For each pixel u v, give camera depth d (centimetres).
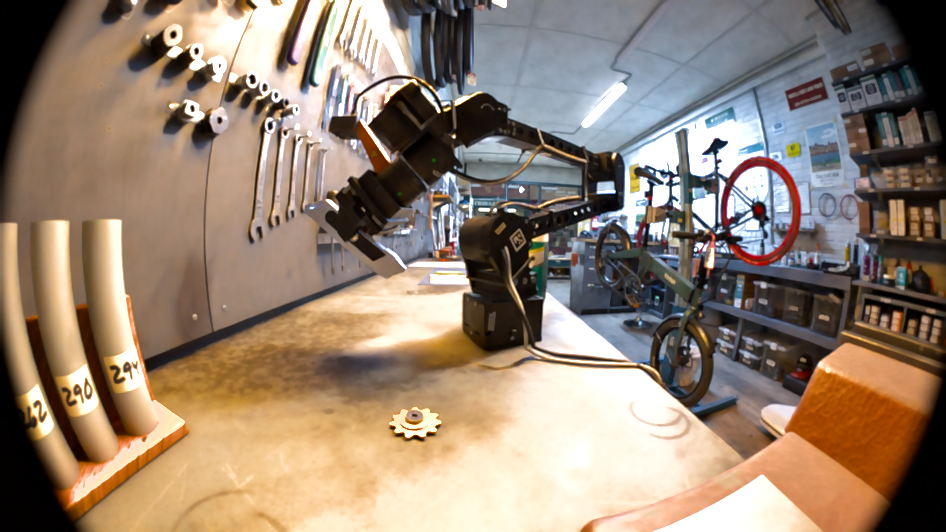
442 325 48.1
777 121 148.9
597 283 375.4
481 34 222.1
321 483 12.3
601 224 539.6
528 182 760.9
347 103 66.6
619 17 167.4
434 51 129.9
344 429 18.5
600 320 351.4
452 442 18.6
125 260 13.2
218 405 16.3
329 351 33.4
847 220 82.5
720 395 137.4
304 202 52.0
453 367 32.0
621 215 527.4
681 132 147.5
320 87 51.5
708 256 104.1
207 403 15.8
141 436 6.9
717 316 230.2
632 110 350.6
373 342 38.3
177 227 21.3
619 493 12.0
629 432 18.1
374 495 12.4
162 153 17.1
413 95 28.4
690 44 169.3
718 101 229.8
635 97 309.7
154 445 7.3
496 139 37.8
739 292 185.9
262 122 35.5
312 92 48.8
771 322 140.8
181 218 21.9
